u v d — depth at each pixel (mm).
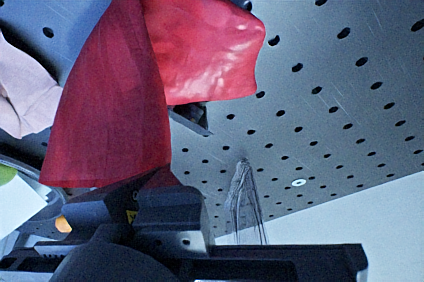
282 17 226
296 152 386
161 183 105
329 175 434
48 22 239
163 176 122
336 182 452
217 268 88
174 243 84
